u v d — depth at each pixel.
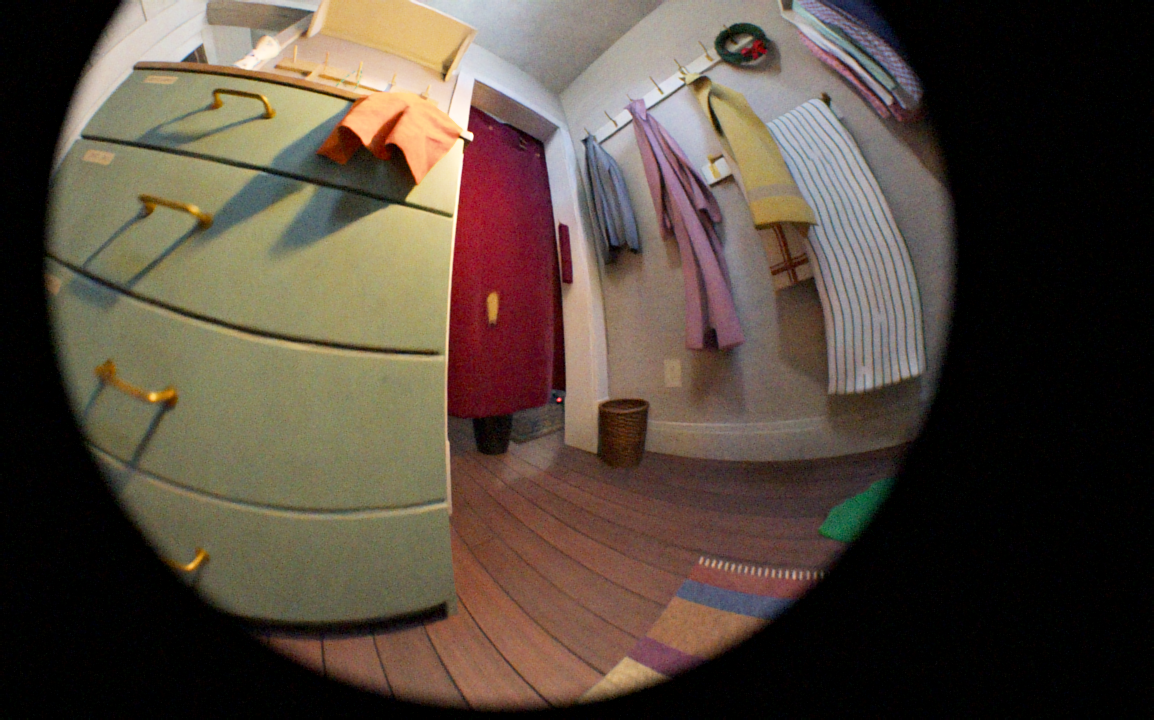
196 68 0.121
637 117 0.866
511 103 1.250
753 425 0.387
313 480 0.136
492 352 0.888
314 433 0.161
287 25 0.618
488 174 1.165
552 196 1.371
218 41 0.507
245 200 0.182
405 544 0.147
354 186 0.273
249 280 0.170
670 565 0.143
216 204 0.157
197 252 0.134
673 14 0.775
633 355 0.888
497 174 1.193
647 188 0.977
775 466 0.246
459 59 0.960
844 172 0.206
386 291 0.261
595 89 1.357
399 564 0.127
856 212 0.184
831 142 0.228
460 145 0.402
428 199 0.332
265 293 0.179
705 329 0.557
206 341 0.121
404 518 0.165
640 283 0.942
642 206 0.992
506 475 0.640
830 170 0.249
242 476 0.091
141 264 0.078
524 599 0.144
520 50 1.361
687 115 0.795
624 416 0.653
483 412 0.779
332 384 0.193
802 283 0.378
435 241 0.318
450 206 0.350
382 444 0.196
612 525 0.319
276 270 0.192
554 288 1.243
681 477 0.427
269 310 0.177
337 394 0.192
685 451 0.543
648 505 0.356
